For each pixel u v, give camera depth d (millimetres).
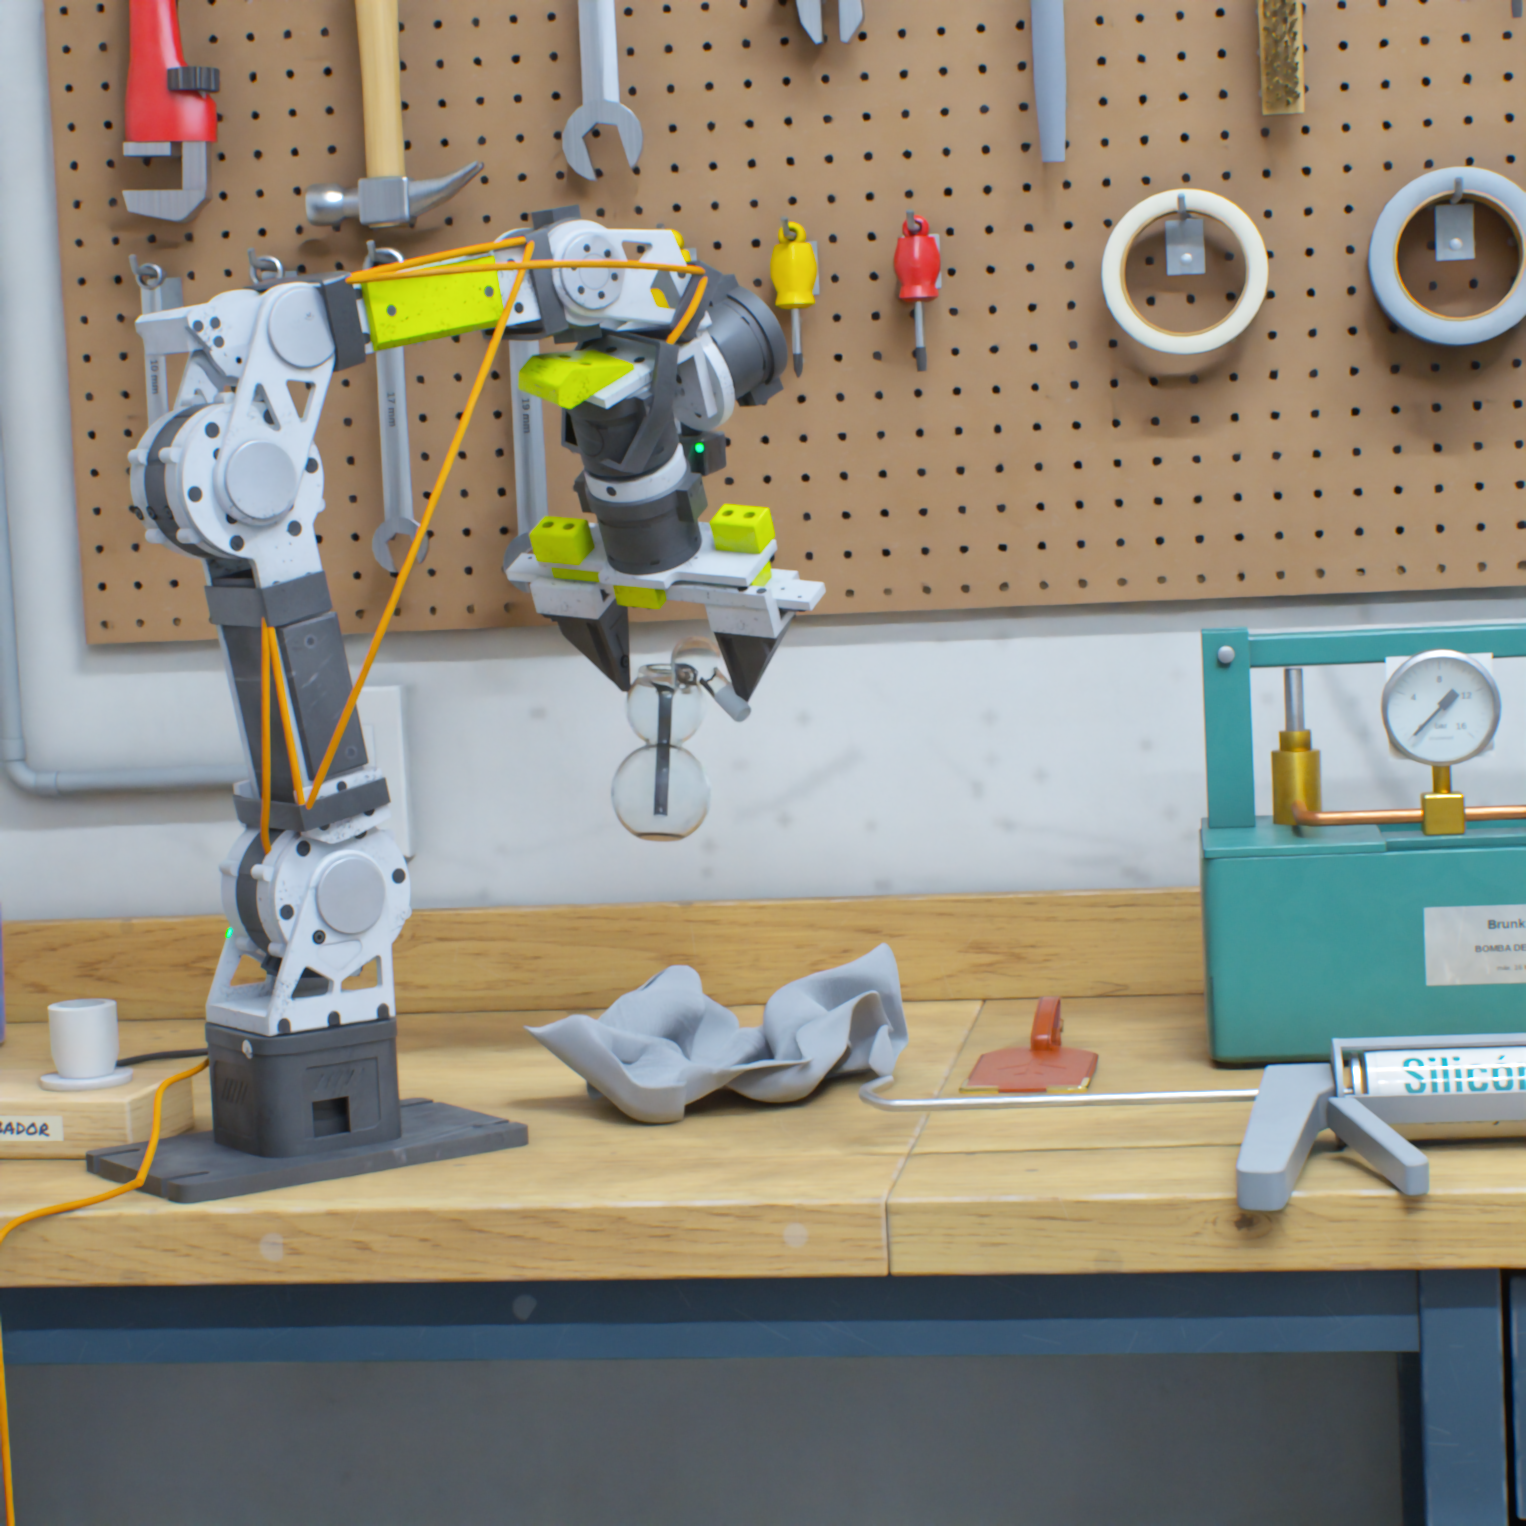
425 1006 2446
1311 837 2106
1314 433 2325
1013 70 2330
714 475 2386
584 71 2336
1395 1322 1800
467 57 2383
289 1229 1845
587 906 2425
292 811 1915
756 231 2366
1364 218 2307
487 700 2441
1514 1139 1859
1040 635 2381
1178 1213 1775
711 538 2114
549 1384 2483
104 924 2475
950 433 2360
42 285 2458
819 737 2410
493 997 2439
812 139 2354
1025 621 2381
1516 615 2333
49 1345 1908
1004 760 2393
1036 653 2382
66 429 2466
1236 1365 2410
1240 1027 2087
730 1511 2473
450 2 2381
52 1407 2540
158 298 2398
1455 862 2063
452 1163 1937
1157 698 2373
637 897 2439
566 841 2443
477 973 2439
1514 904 2062
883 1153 1907
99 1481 2540
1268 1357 2407
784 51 2351
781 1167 1884
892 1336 1839
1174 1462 2423
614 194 2377
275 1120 1919
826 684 2405
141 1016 2477
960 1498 2448
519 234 2033
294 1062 1918
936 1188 1814
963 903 2384
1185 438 2338
